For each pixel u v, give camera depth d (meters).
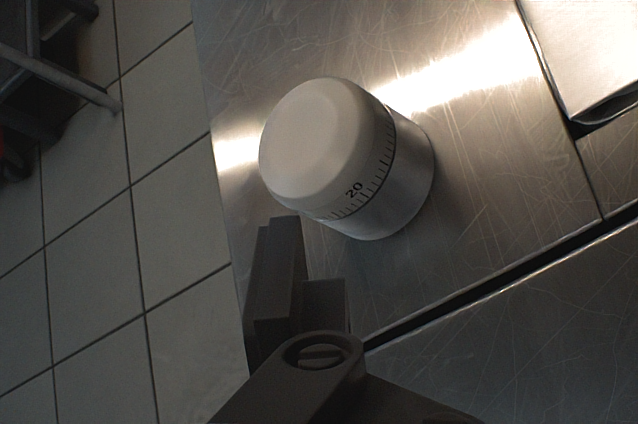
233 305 1.787
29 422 2.072
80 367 2.013
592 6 0.418
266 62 0.553
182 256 1.914
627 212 0.392
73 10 2.348
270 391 0.124
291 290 0.144
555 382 0.385
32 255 2.252
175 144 2.033
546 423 0.381
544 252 0.408
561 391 0.382
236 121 0.553
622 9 0.408
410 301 0.442
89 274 2.087
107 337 1.986
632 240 0.382
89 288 2.072
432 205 0.451
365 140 0.415
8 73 2.115
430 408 0.125
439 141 0.459
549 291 0.399
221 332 1.785
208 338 1.802
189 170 1.979
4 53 1.960
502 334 0.407
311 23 0.539
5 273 2.306
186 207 1.951
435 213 0.448
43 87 2.448
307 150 0.423
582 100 0.408
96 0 2.417
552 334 0.392
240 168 0.539
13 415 2.118
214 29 0.592
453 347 0.420
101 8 2.389
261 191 0.524
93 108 2.269
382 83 0.493
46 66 2.041
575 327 0.387
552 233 0.407
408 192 0.441
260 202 0.521
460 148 0.450
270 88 0.544
